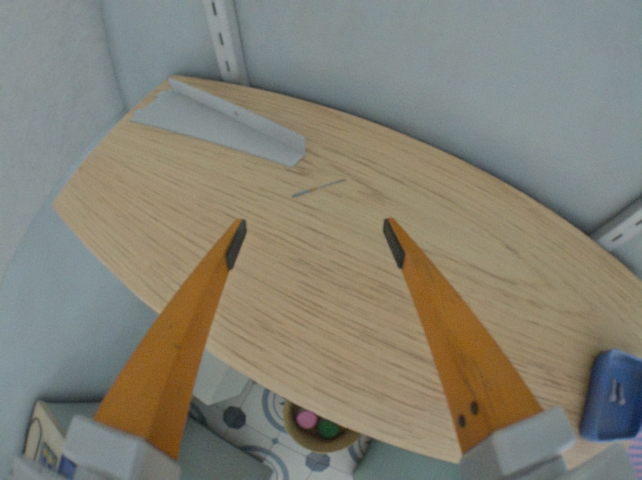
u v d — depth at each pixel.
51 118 0.237
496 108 0.154
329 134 0.198
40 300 0.346
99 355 0.558
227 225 0.164
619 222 0.138
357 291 0.148
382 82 0.186
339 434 0.943
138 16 0.193
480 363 0.057
